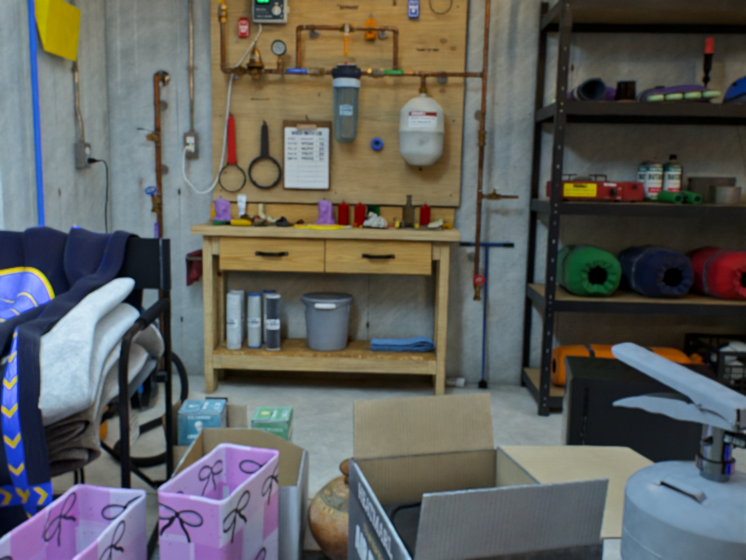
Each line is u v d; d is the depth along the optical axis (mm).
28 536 1338
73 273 1908
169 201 3386
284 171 3290
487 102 3274
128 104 3328
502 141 3296
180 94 3314
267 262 3089
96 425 1538
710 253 3093
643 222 3328
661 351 3067
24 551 1331
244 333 3465
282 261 3087
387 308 3425
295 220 3360
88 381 1425
